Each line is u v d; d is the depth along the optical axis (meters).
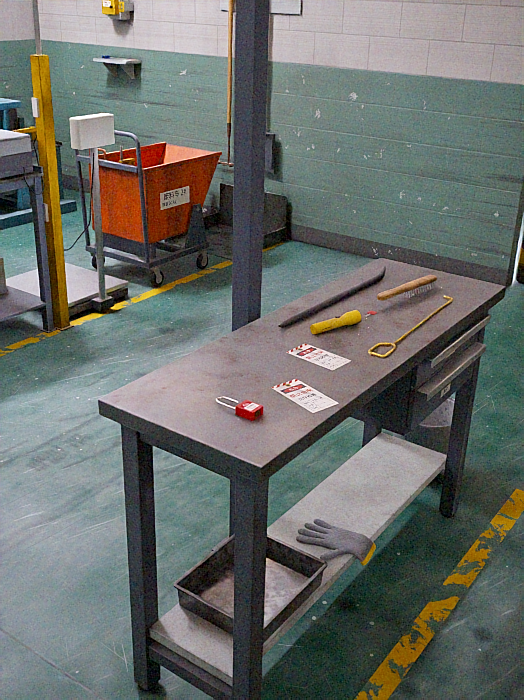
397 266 2.639
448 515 2.817
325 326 2.109
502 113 4.649
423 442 2.932
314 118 5.378
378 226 5.362
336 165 5.397
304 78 5.324
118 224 4.805
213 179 6.049
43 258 4.024
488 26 4.538
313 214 5.631
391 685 2.136
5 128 5.715
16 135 3.758
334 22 5.071
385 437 2.875
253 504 1.616
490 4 4.493
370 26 4.941
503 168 4.750
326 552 2.260
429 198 5.085
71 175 6.946
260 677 1.857
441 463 2.729
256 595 1.729
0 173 3.715
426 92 4.872
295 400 1.769
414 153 5.045
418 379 2.183
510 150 4.692
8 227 5.867
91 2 6.179
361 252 5.505
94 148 4.084
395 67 4.934
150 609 1.989
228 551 2.215
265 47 1.989
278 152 5.632
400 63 4.907
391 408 2.245
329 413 1.723
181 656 1.997
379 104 5.074
